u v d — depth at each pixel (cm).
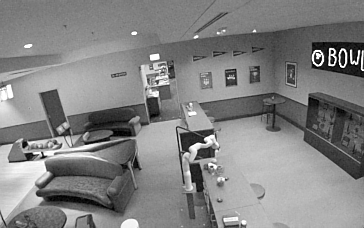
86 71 677.1
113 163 345.5
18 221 239.4
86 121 746.9
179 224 283.2
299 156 438.2
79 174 382.8
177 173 419.1
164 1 132.3
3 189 424.1
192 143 468.0
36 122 746.3
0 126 751.6
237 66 677.0
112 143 429.3
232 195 236.1
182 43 648.3
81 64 667.4
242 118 745.5
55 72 674.7
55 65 621.5
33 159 585.5
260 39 641.2
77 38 393.3
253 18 269.4
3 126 751.7
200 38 641.5
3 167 553.9
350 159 323.4
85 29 321.9
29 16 172.0
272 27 448.1
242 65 675.6
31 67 456.8
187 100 721.3
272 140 541.4
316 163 395.4
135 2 224.3
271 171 410.5
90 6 201.6
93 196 318.8
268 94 714.7
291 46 544.0
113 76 685.6
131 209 331.2
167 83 1100.8
